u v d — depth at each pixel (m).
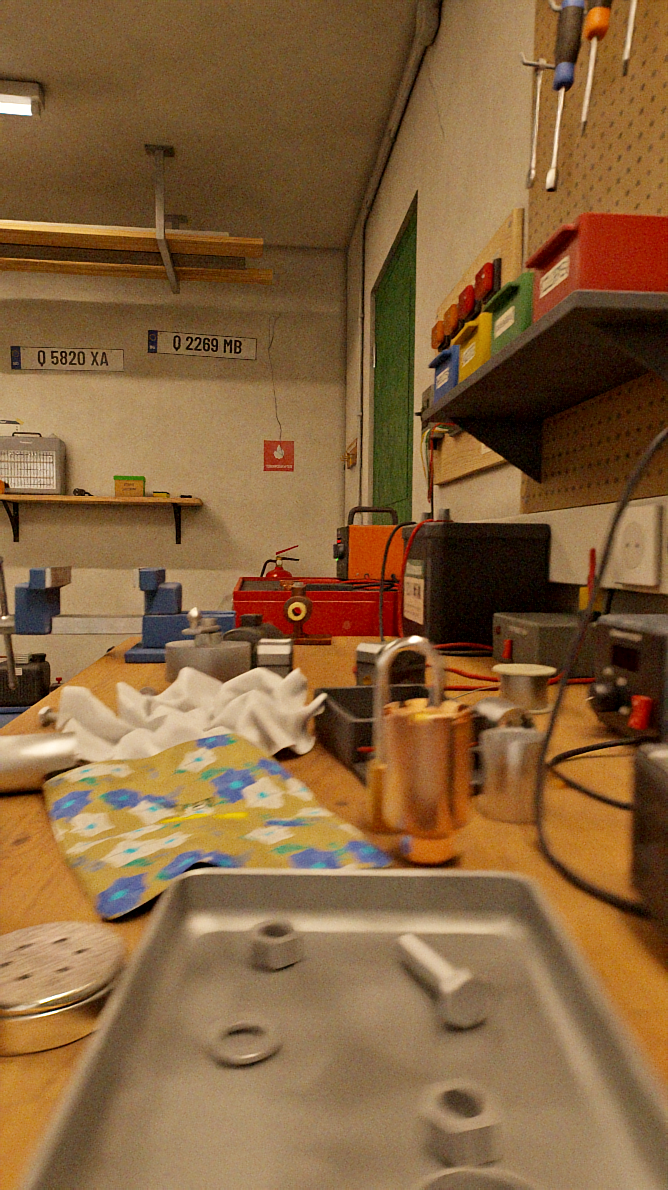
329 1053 0.215
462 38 1.774
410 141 2.347
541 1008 0.238
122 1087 0.200
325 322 3.907
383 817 0.389
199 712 0.565
